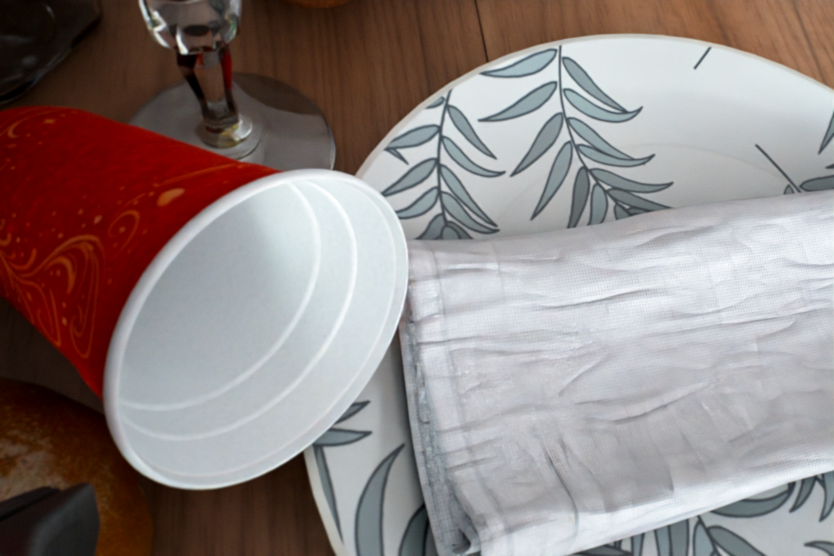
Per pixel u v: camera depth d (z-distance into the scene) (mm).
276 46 298
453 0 334
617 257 262
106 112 265
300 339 217
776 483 238
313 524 219
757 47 371
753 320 274
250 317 222
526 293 248
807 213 292
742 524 244
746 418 251
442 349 233
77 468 174
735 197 310
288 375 211
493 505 208
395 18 320
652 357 257
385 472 217
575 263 257
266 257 225
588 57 309
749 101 329
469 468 216
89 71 271
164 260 146
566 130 300
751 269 279
